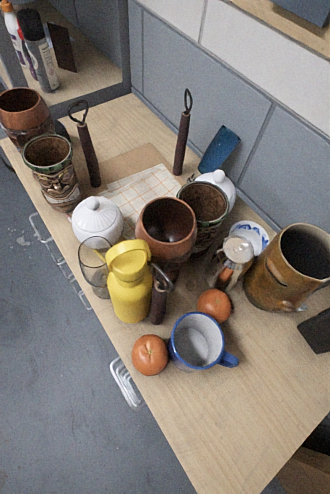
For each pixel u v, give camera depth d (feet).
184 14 1.809
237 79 1.704
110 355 4.222
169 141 2.436
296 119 1.515
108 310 1.633
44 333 4.332
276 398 1.445
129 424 3.784
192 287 1.738
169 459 3.612
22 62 2.735
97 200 1.526
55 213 1.970
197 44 1.852
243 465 1.293
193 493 3.452
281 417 1.402
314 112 1.403
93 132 2.440
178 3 1.807
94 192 2.070
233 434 1.353
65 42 2.567
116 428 3.752
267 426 1.379
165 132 2.496
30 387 3.943
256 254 1.833
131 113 2.610
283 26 1.308
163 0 1.906
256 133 1.780
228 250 1.429
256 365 1.523
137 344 1.414
